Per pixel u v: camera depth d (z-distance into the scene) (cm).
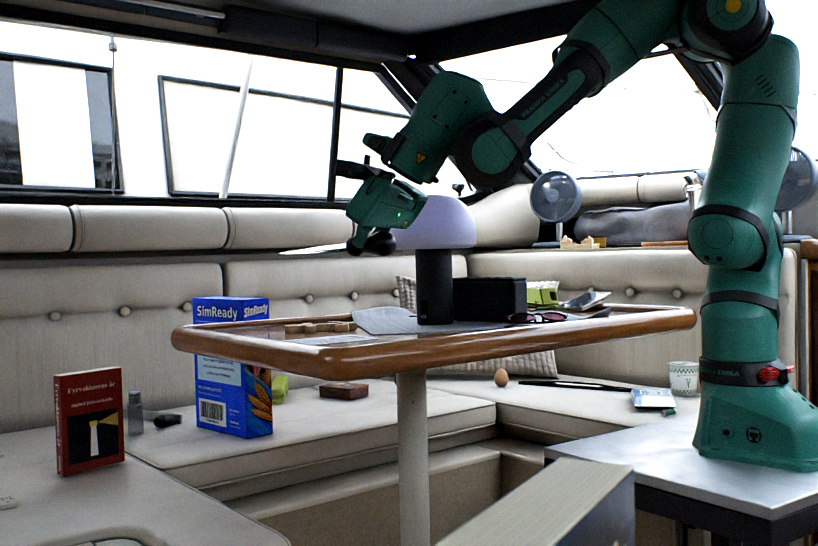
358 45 252.9
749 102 117.1
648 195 280.4
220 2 229.5
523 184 306.2
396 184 133.3
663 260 232.0
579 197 283.7
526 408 211.5
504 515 25.4
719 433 120.3
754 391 117.8
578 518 25.1
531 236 303.7
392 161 126.0
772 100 116.1
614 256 246.0
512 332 139.1
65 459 149.3
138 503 132.4
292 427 187.5
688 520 105.5
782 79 115.9
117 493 137.8
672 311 170.7
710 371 122.0
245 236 234.4
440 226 159.3
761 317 119.0
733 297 121.0
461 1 233.6
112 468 155.7
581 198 285.6
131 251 225.0
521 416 212.9
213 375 185.3
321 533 176.7
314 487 183.1
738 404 118.1
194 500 133.9
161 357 219.8
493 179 117.7
